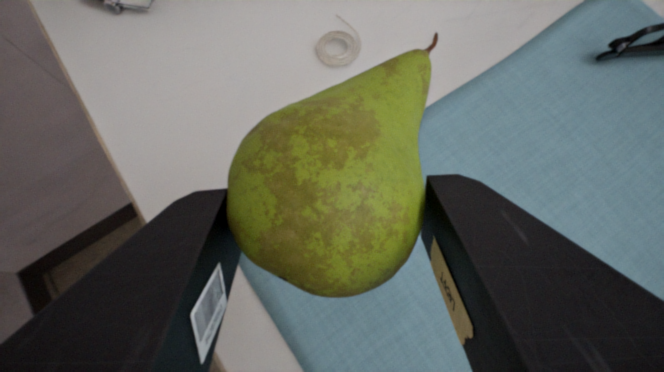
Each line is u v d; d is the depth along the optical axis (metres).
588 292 0.069
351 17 0.300
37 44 0.543
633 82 0.276
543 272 0.074
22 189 0.759
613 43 0.259
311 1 0.306
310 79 0.281
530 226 0.087
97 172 0.860
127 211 1.072
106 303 0.073
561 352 0.058
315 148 0.086
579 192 0.248
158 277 0.078
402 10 0.302
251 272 0.233
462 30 0.295
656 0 0.304
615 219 0.242
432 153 0.258
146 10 0.304
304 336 0.220
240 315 0.226
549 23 0.297
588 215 0.243
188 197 0.107
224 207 0.106
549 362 0.057
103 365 0.061
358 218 0.084
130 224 1.120
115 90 0.279
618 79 0.277
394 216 0.088
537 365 0.057
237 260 0.116
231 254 0.110
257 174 0.090
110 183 0.923
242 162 0.095
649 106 0.269
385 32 0.295
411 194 0.093
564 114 0.268
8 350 0.064
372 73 0.118
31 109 0.624
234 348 0.220
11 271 0.970
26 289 0.980
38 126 0.660
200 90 0.279
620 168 0.254
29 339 0.066
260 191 0.089
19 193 0.763
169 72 0.284
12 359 0.063
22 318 0.914
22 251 0.929
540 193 0.248
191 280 0.079
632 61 0.282
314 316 0.224
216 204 0.103
